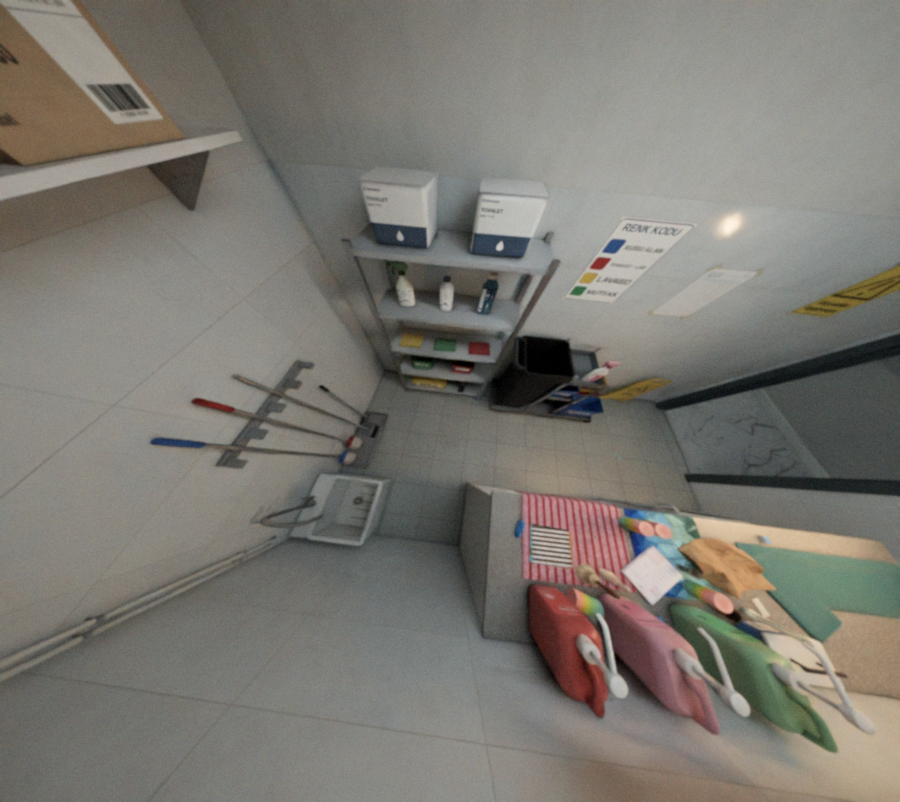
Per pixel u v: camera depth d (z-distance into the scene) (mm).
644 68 503
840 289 939
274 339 918
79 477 489
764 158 611
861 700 663
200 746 388
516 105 575
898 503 1009
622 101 549
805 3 418
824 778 456
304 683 513
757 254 847
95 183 434
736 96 523
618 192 720
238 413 750
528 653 682
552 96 555
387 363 2229
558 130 608
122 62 312
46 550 465
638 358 1612
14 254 373
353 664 575
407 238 750
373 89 578
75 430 471
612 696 576
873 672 713
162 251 544
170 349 597
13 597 438
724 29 451
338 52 531
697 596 768
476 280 1121
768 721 562
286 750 397
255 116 652
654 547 866
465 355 1446
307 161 740
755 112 541
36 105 265
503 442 1983
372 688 521
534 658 666
